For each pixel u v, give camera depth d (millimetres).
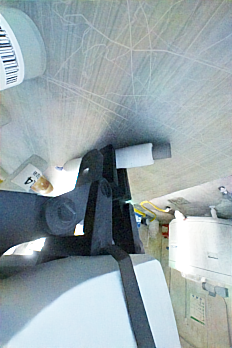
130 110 61
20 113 90
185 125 58
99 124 75
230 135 53
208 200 1476
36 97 72
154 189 121
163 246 2932
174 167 85
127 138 77
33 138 115
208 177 81
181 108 52
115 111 64
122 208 69
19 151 156
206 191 1338
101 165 66
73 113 74
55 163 148
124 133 75
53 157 136
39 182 197
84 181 56
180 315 1751
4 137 135
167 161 83
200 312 1548
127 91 54
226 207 1468
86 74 52
